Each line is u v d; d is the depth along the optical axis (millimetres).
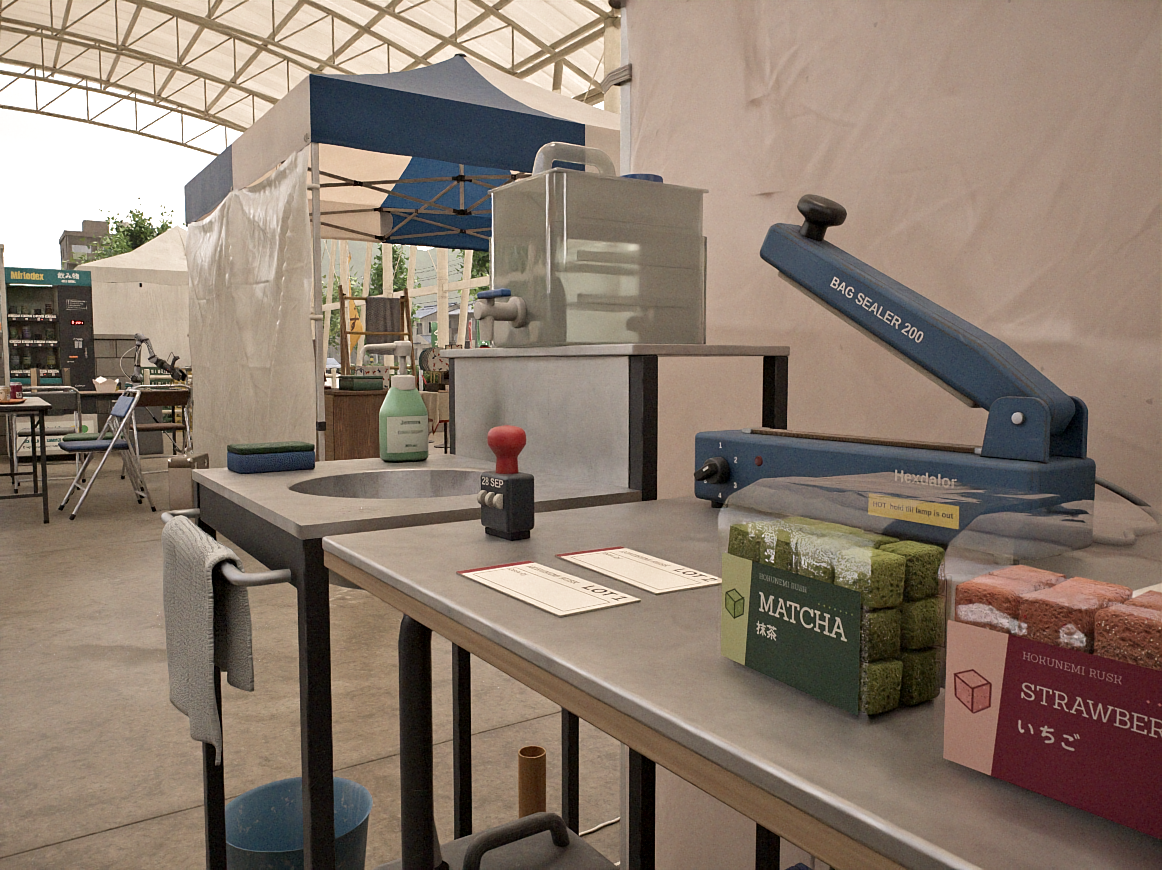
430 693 673
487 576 551
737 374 1296
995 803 270
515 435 670
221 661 889
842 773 289
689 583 533
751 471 772
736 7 1300
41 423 5133
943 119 993
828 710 342
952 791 277
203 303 6017
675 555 618
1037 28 890
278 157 4475
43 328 8888
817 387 1177
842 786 281
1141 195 821
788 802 289
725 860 1341
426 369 7381
